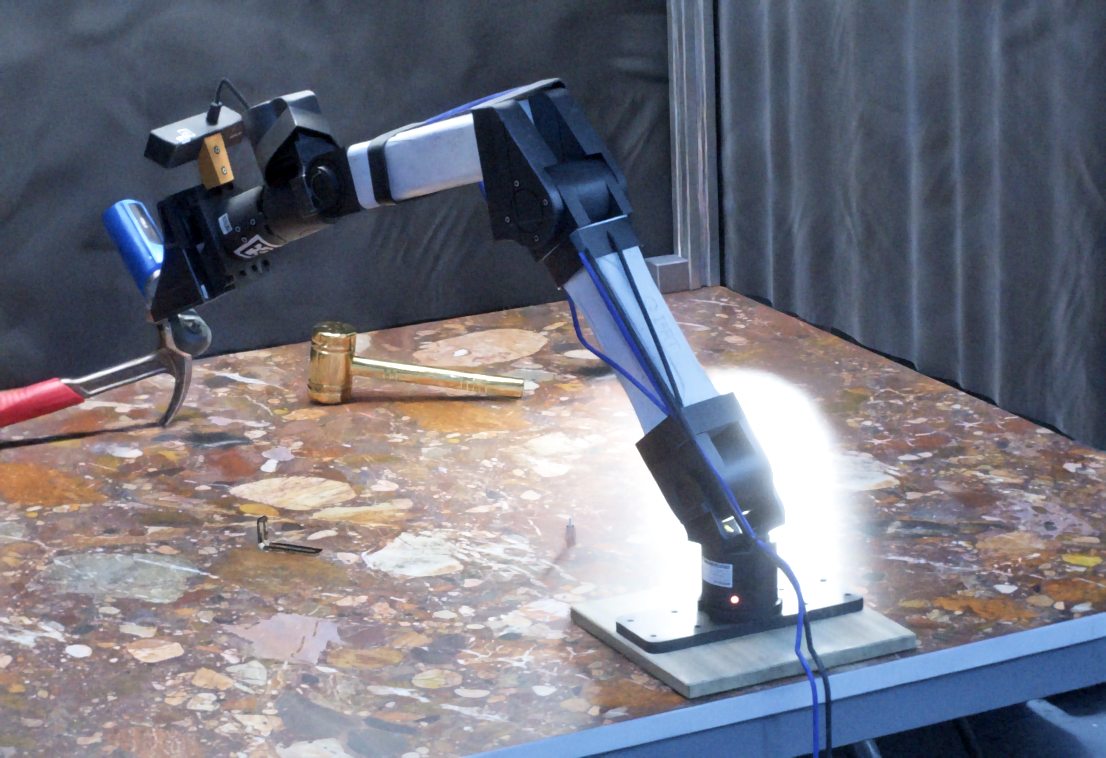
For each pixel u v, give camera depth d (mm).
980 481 2957
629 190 3664
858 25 3324
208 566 2807
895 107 3297
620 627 2567
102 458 3127
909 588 2688
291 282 3494
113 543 2876
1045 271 3085
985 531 2821
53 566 2820
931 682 2562
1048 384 3112
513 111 2599
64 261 3384
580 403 3250
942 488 2942
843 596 2607
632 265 2591
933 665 2546
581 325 3540
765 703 2483
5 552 2862
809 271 3501
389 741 2407
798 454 3058
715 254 3672
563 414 3215
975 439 3083
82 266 3392
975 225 3187
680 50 3598
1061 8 2979
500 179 2603
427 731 2424
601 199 2609
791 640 2543
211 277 2948
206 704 2491
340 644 2610
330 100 3463
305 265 3495
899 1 3258
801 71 3446
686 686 2464
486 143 2604
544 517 2905
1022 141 3078
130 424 3236
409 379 3270
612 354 2592
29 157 3335
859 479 2977
